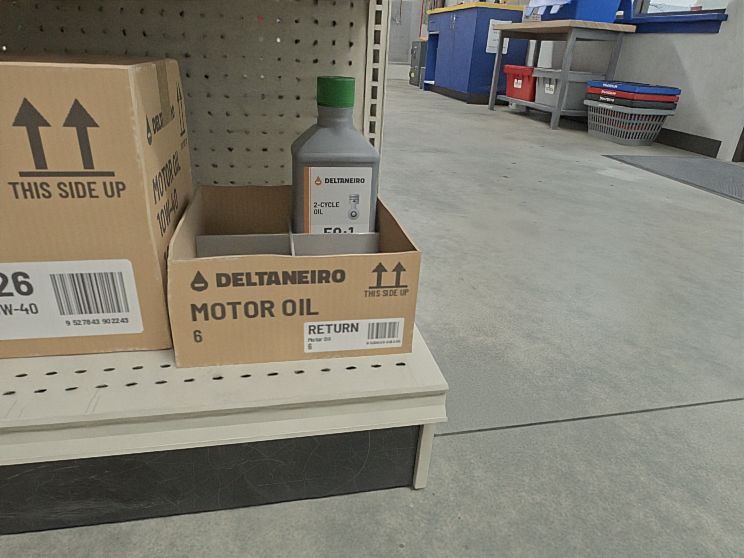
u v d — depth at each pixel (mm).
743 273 1184
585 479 571
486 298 985
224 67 671
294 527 494
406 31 8297
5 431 387
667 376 771
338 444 496
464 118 3687
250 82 687
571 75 3317
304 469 502
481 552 480
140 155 399
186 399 419
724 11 2713
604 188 1902
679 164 2443
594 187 1907
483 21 4456
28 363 451
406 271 460
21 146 378
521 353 809
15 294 429
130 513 482
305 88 705
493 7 4413
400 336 492
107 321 458
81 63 374
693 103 2859
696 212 1666
